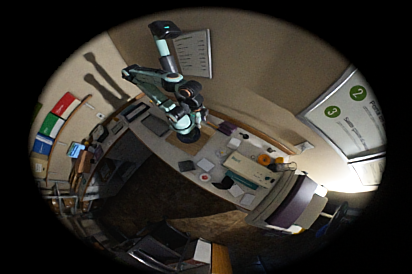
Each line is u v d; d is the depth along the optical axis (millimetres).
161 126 675
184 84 157
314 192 254
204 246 548
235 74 281
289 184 379
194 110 256
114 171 910
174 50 221
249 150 590
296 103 237
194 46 172
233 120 632
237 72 265
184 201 1165
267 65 165
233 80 322
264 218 286
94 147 669
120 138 734
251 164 466
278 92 252
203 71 325
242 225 885
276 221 222
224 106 561
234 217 987
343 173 189
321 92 119
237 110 527
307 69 88
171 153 608
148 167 1436
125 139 809
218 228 890
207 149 609
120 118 845
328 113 150
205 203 1143
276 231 232
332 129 173
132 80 183
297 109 257
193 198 1188
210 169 551
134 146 993
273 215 267
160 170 1409
